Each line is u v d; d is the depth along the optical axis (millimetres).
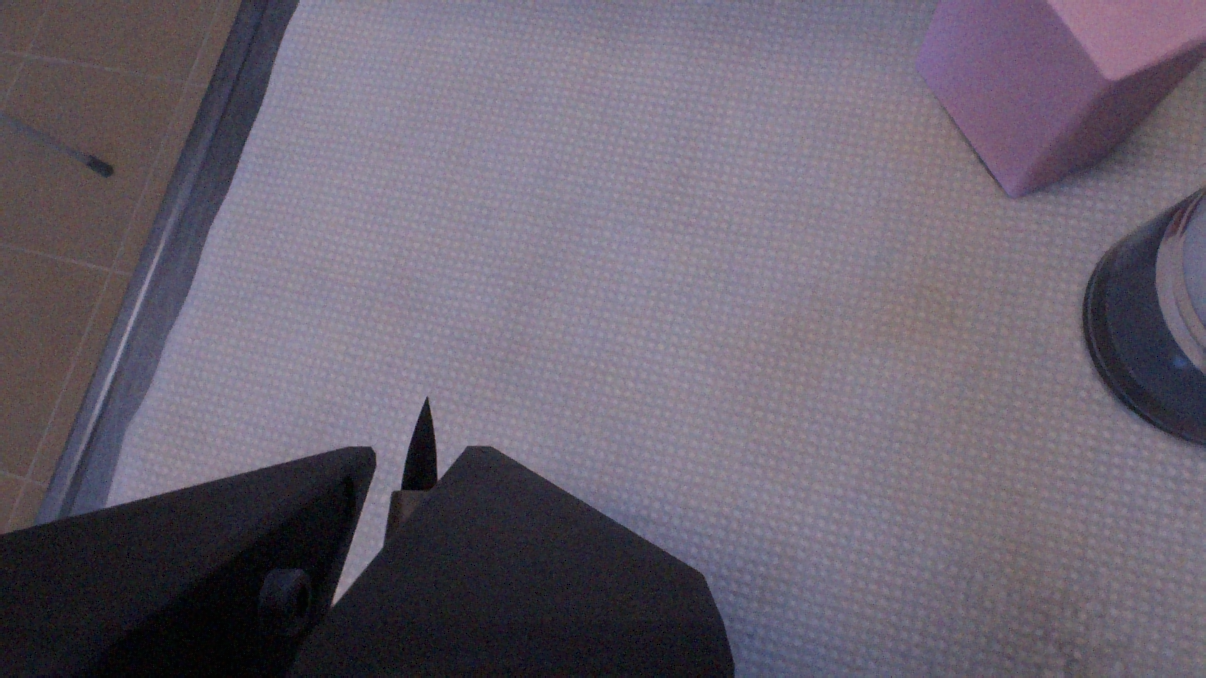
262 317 169
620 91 169
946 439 141
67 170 1229
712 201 160
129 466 165
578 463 150
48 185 1228
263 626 66
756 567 141
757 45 167
